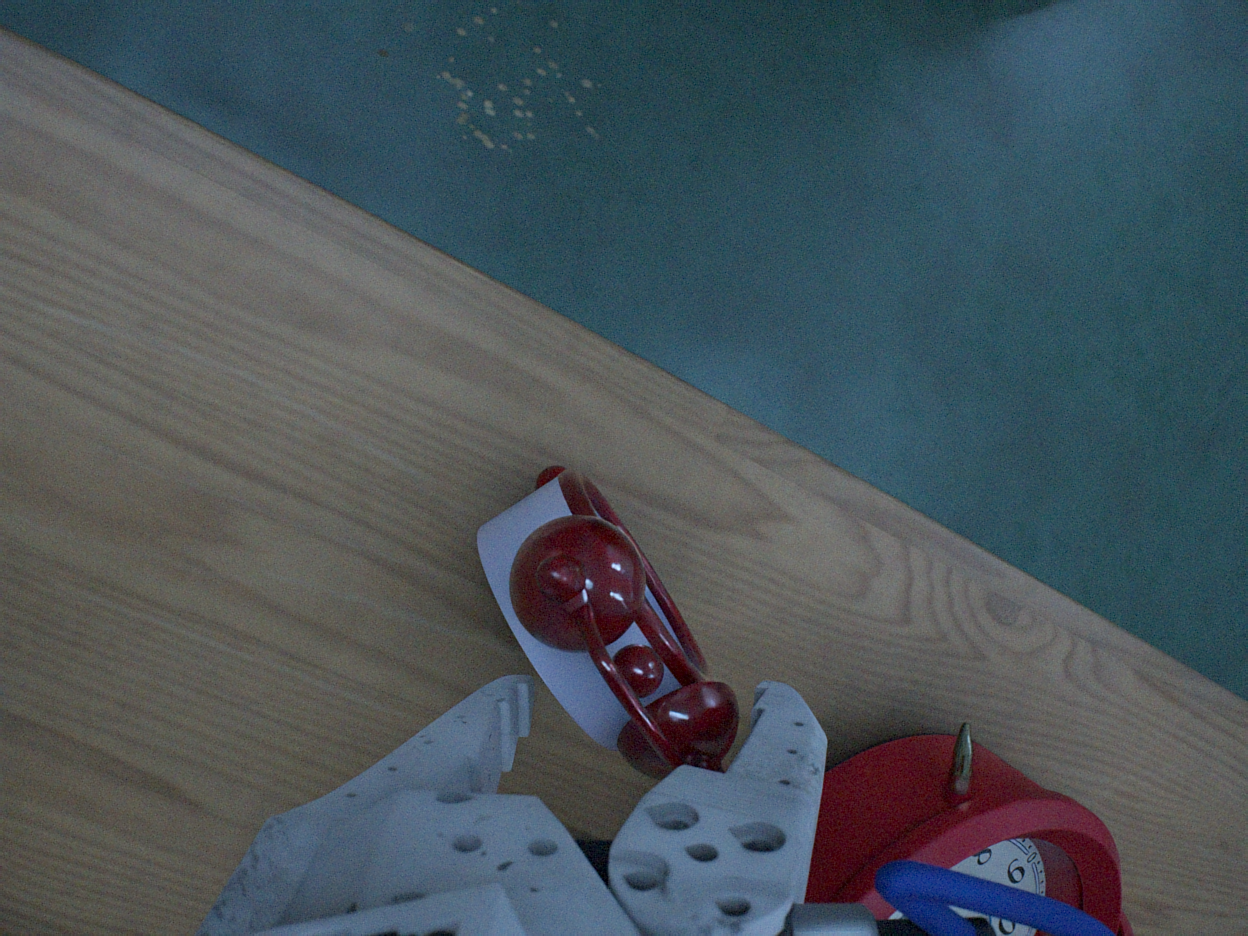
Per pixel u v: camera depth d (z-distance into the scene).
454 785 0.130
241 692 0.206
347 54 0.971
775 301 1.158
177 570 0.198
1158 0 1.267
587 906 0.085
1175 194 1.325
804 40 1.117
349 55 0.972
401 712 0.218
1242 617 1.510
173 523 0.197
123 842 0.203
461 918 0.066
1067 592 1.371
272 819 0.110
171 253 0.188
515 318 0.212
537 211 1.057
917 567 0.253
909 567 0.253
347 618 0.211
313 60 0.962
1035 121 1.231
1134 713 0.289
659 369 0.225
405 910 0.069
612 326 1.103
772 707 0.157
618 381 0.221
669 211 1.101
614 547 0.157
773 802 0.105
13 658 0.191
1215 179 1.346
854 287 1.187
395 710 0.217
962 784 0.207
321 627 0.210
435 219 1.026
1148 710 0.291
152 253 0.187
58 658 0.193
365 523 0.209
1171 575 1.436
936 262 1.216
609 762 0.235
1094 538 1.371
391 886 0.088
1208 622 1.483
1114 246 1.302
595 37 1.044
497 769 0.156
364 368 0.204
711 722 0.164
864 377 1.210
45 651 0.192
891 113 1.165
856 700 0.254
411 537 0.212
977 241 1.230
